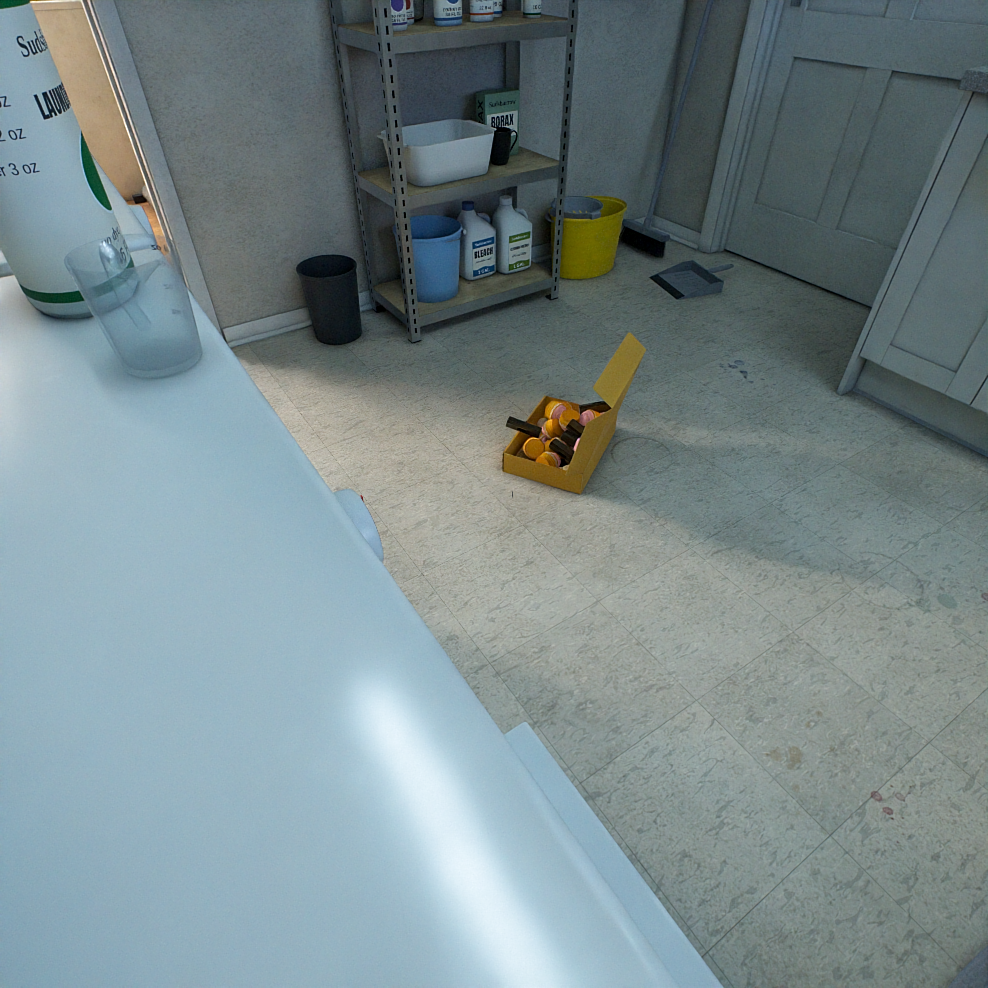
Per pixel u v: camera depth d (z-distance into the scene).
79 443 0.343
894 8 2.164
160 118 1.921
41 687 0.233
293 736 0.218
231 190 2.131
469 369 2.273
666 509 1.721
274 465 0.328
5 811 0.201
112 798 0.204
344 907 0.180
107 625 0.254
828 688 1.317
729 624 1.438
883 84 2.269
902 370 1.925
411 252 2.200
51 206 0.404
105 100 3.392
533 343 2.409
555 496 1.764
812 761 1.204
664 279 2.818
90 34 3.223
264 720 0.223
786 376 2.217
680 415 2.049
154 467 0.327
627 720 1.267
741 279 2.819
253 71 1.983
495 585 1.528
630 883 0.263
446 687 0.231
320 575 0.272
